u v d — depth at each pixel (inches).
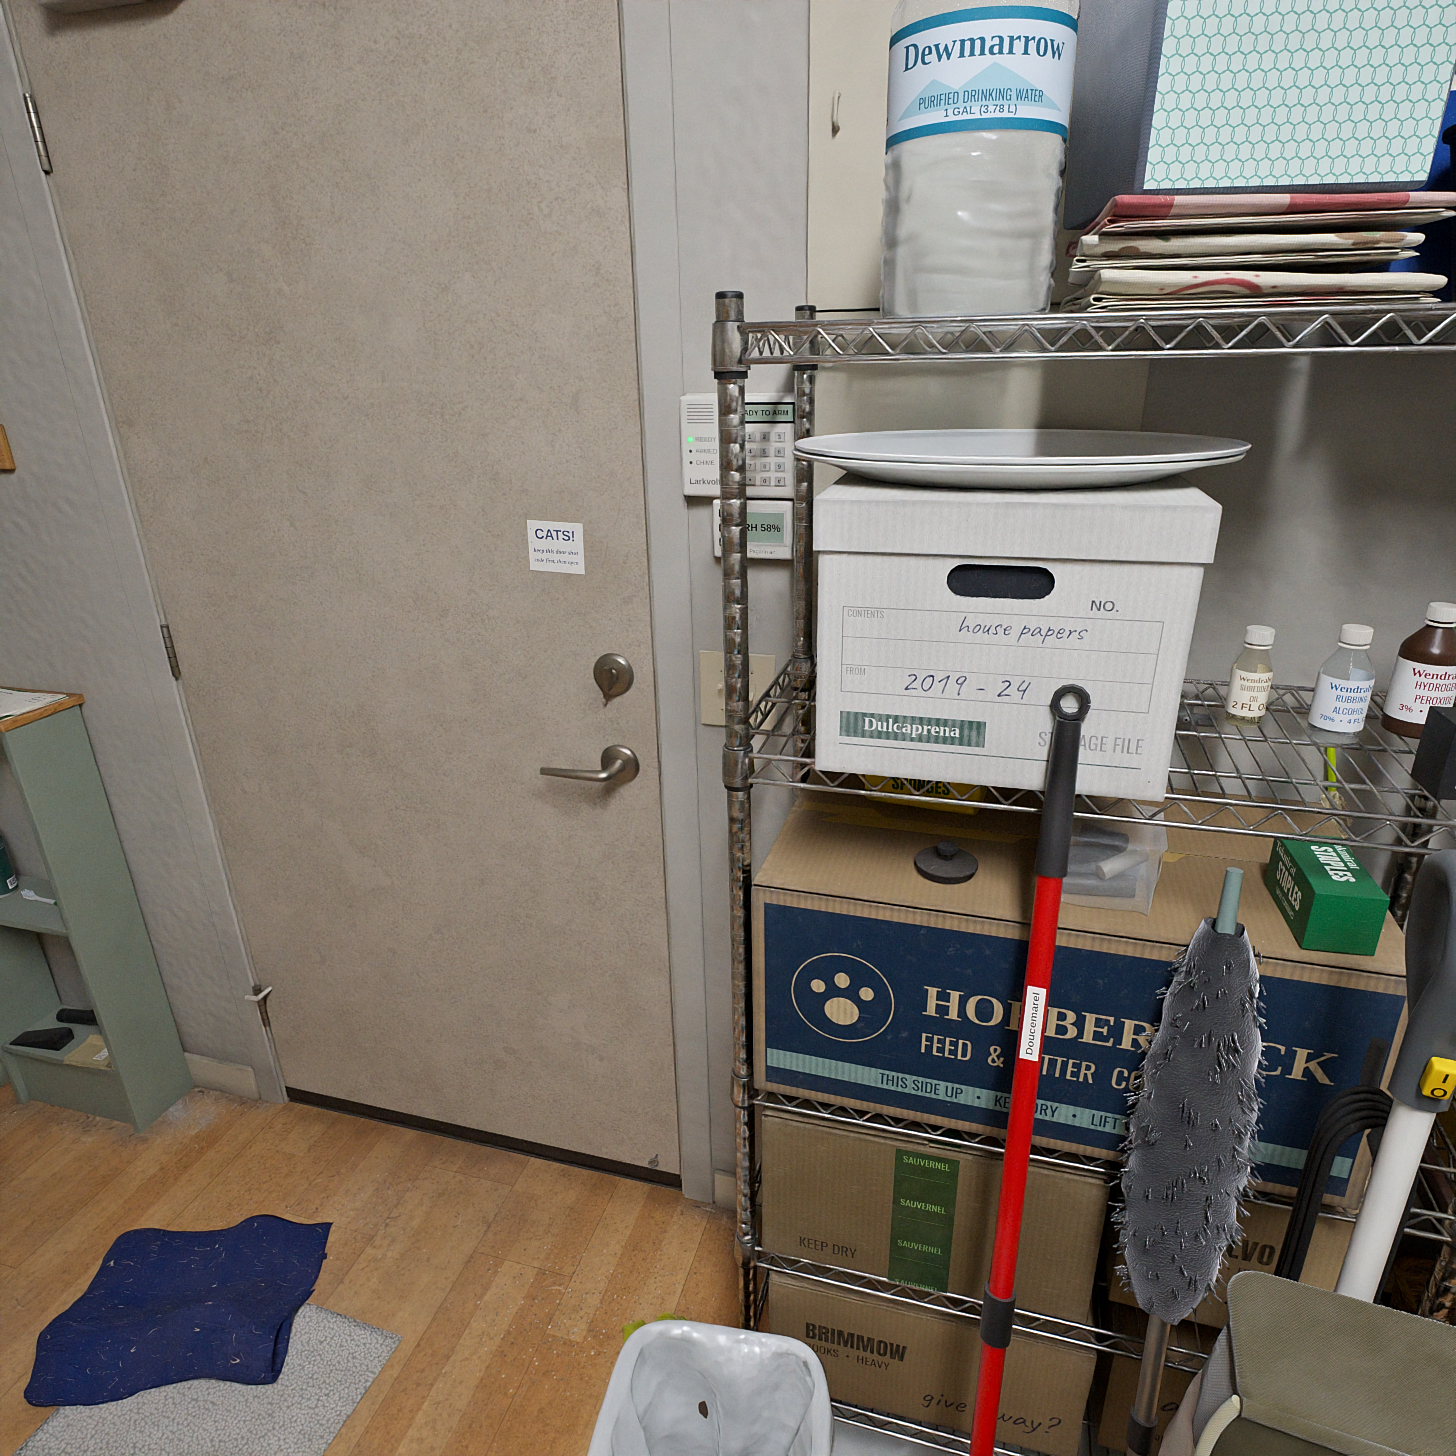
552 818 61.33
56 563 65.02
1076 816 35.26
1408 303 26.88
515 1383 58.04
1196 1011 34.23
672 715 55.51
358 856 67.43
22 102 52.63
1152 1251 36.97
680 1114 67.43
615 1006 65.87
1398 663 38.12
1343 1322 27.12
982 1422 36.14
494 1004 69.13
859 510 32.14
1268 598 44.59
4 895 74.86
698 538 51.38
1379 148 27.44
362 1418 56.29
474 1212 69.70
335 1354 59.77
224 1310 59.94
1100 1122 39.26
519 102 45.78
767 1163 46.18
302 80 48.29
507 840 63.06
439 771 62.50
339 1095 78.12
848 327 33.76
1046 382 43.26
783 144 43.22
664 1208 69.71
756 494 48.57
